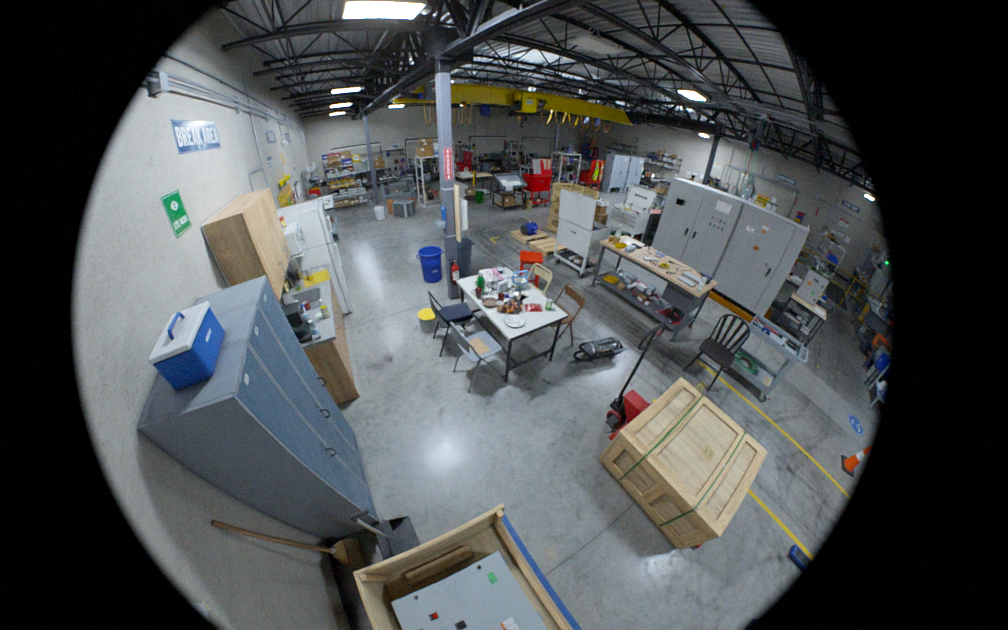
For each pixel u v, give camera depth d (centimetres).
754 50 169.4
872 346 256.6
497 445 240.1
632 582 138.5
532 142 1513.6
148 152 69.8
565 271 511.3
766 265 335.9
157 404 59.1
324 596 109.5
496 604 115.6
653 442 177.0
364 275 495.3
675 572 137.3
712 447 168.2
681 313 372.0
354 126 1036.2
